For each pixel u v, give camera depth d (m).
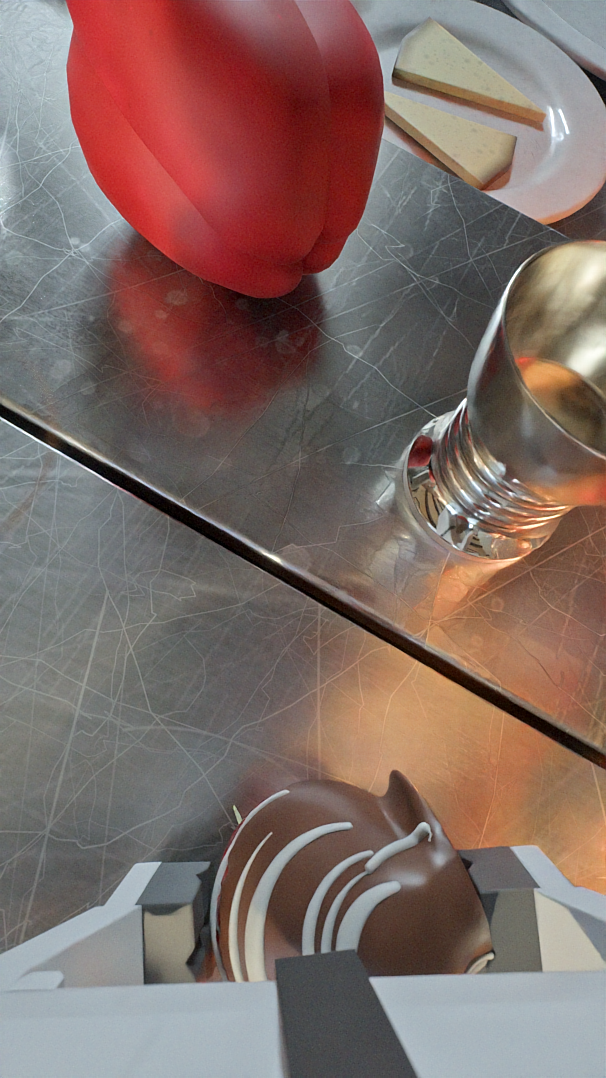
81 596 0.132
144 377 0.155
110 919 0.079
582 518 0.160
